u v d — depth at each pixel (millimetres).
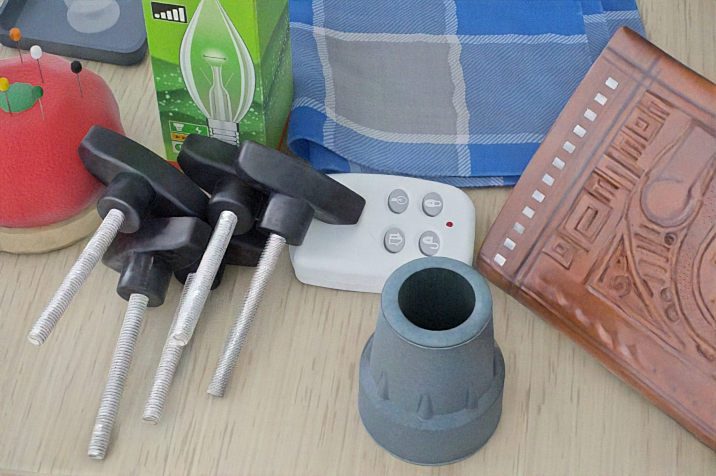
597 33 579
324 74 551
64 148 499
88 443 475
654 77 479
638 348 476
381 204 514
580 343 488
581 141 487
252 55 484
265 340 498
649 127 477
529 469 470
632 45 482
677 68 476
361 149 537
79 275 468
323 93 542
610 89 484
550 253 491
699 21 589
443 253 503
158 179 492
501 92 559
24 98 504
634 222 477
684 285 468
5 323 502
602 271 481
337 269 501
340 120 540
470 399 452
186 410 482
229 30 477
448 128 548
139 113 559
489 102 556
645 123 477
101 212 490
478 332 434
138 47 565
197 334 500
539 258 493
